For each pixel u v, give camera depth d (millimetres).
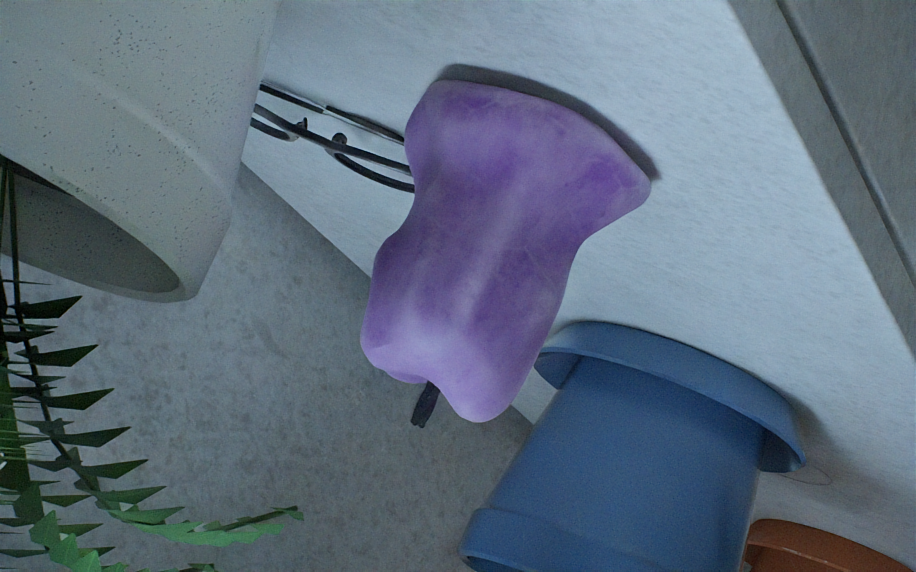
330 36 724
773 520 1270
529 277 683
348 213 968
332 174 910
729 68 598
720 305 851
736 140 654
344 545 1173
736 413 950
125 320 942
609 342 942
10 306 551
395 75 736
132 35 494
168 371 982
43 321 890
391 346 682
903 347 797
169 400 988
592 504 916
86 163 482
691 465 929
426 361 676
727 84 611
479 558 1004
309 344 1088
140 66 495
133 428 968
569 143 674
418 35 684
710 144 668
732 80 606
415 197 714
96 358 930
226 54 526
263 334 1047
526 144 671
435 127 693
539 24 628
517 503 935
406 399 1196
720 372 930
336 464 1143
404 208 915
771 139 639
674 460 927
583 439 938
